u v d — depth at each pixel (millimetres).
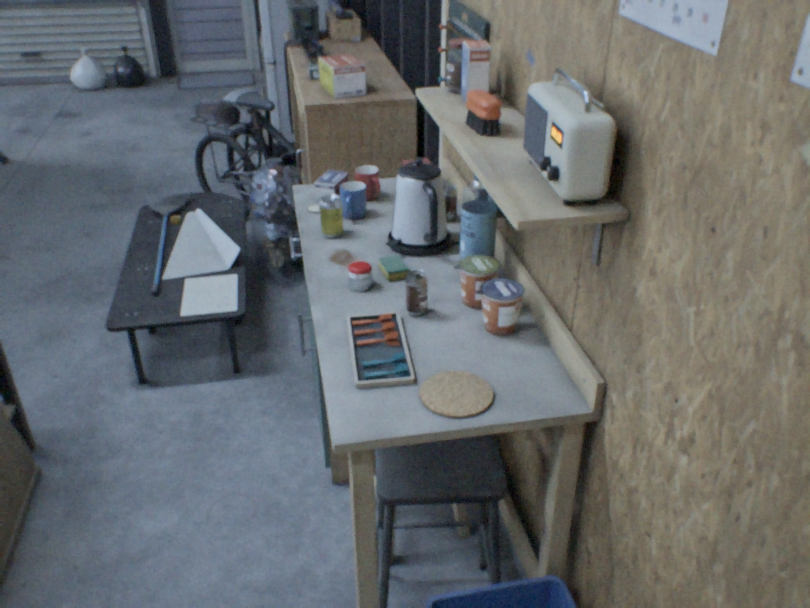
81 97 6732
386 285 1925
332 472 2515
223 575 2228
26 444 2682
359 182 2288
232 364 3077
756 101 927
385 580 1805
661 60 1135
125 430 2799
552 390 1538
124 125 6022
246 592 2176
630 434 1366
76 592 2187
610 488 1481
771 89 898
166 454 2683
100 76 6893
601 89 1344
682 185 1110
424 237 2039
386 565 1784
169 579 2219
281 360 3177
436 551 2294
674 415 1201
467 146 1574
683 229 1118
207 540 2342
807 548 919
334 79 2955
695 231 1087
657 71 1149
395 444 1429
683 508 1204
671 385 1200
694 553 1186
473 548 2303
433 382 1551
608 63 1308
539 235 1736
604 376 1453
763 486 991
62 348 3275
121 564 2269
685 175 1099
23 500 2441
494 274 1766
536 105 1366
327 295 1883
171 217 3622
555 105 1293
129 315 2889
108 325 2829
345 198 2245
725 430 1064
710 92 1019
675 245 1145
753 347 980
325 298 1870
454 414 1461
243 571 2239
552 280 1681
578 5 1407
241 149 4149
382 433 1427
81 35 7023
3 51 6972
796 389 907
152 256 3319
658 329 1223
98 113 6308
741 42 945
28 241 4199
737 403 1028
